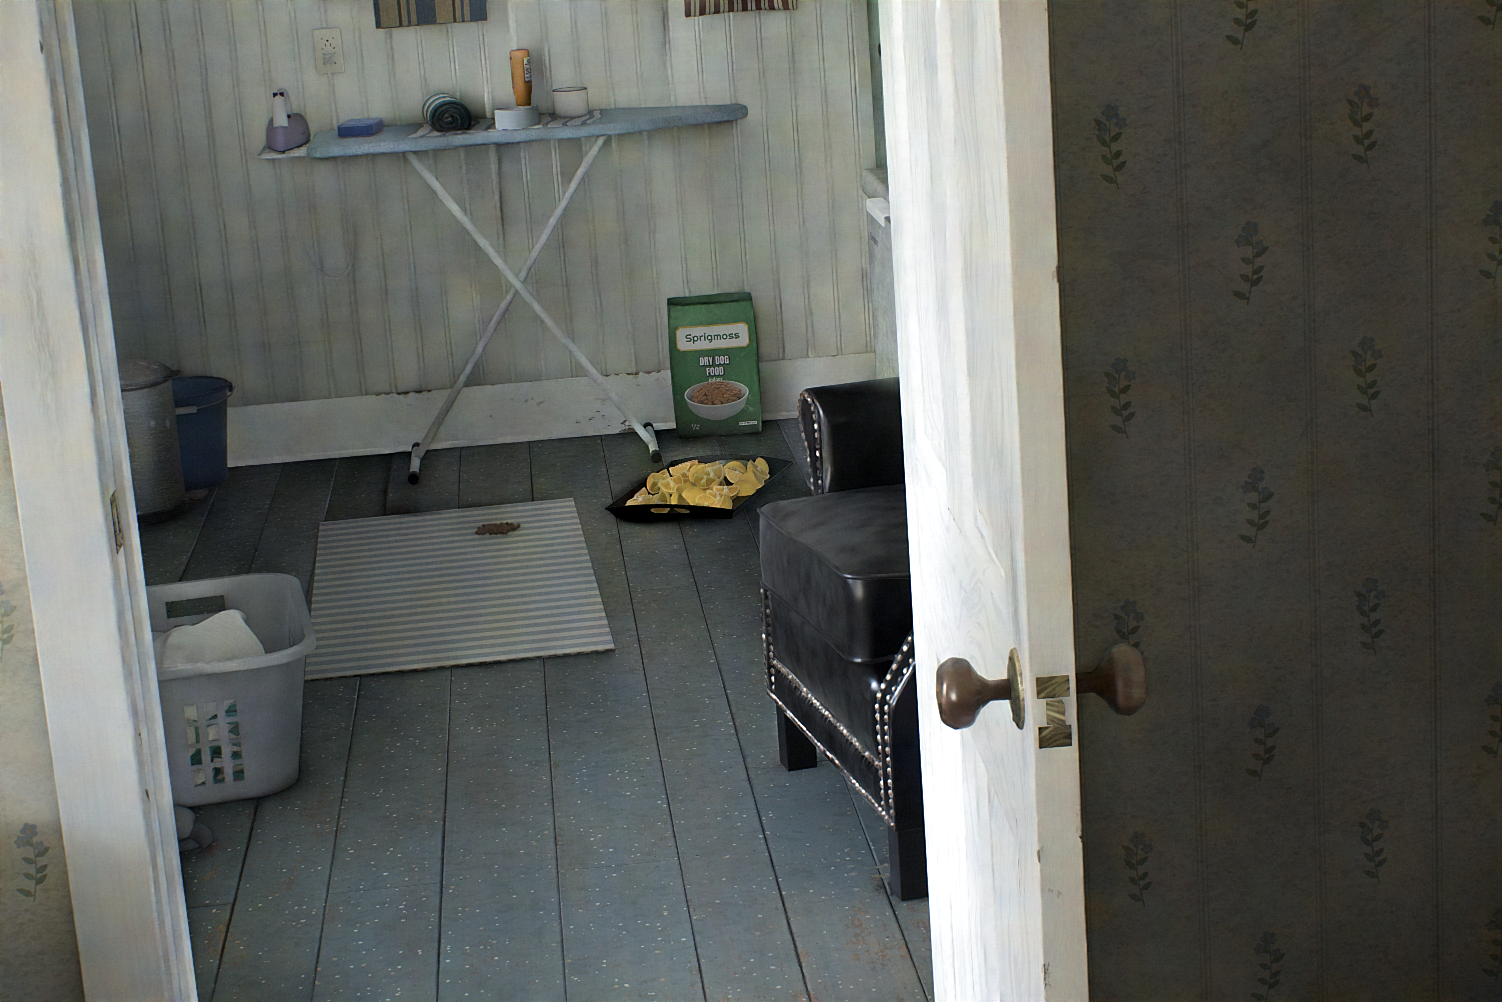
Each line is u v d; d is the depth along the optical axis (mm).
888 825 4208
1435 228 2901
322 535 6608
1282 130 2862
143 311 7338
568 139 7336
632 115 7067
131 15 7156
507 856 4491
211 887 4448
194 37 7184
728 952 4054
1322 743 3027
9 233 2748
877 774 4191
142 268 7311
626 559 6234
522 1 7240
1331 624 2995
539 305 7163
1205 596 2974
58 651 2852
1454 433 2957
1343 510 2965
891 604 4153
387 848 4565
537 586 6036
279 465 7418
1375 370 2932
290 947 4184
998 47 1956
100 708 2871
